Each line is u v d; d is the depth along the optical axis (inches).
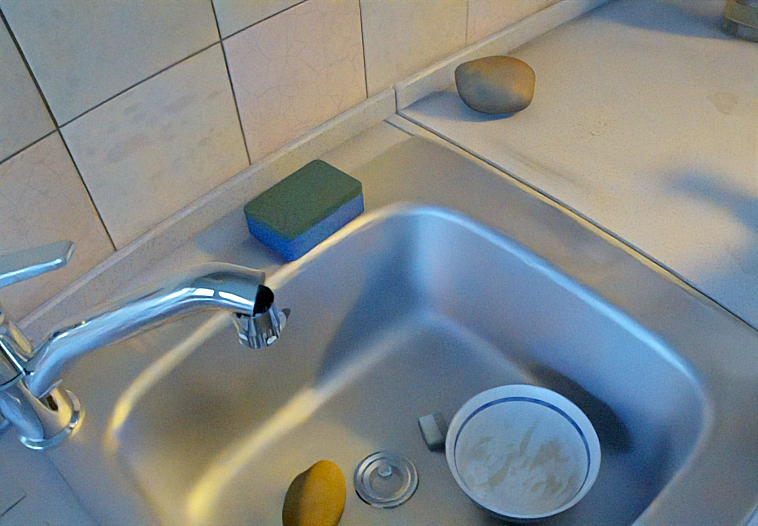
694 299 22.25
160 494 23.24
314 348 26.68
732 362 21.25
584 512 25.84
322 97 24.08
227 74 20.47
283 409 27.23
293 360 26.15
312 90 23.50
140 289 14.38
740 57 30.13
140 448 21.79
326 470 24.46
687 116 27.50
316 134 24.74
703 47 30.43
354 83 24.74
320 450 27.00
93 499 18.92
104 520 18.62
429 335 29.35
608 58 29.57
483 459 26.20
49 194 18.60
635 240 23.70
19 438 19.60
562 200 24.61
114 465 19.56
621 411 25.19
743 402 20.55
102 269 21.55
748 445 19.84
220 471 26.19
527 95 25.99
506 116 27.09
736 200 24.95
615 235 23.85
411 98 27.10
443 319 29.03
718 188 25.24
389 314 28.73
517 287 24.80
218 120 21.43
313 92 23.60
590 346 24.11
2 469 19.50
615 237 23.87
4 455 19.72
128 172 20.20
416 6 24.17
